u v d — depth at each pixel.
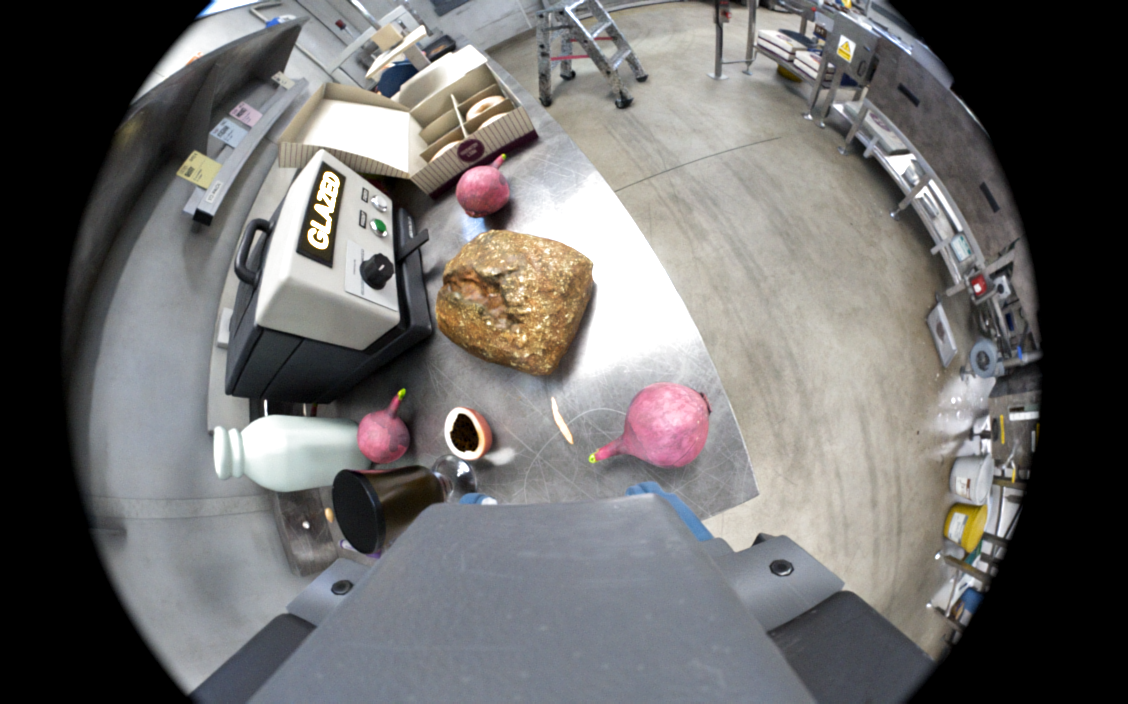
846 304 0.824
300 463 0.245
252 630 0.152
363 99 0.348
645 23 1.494
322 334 0.247
